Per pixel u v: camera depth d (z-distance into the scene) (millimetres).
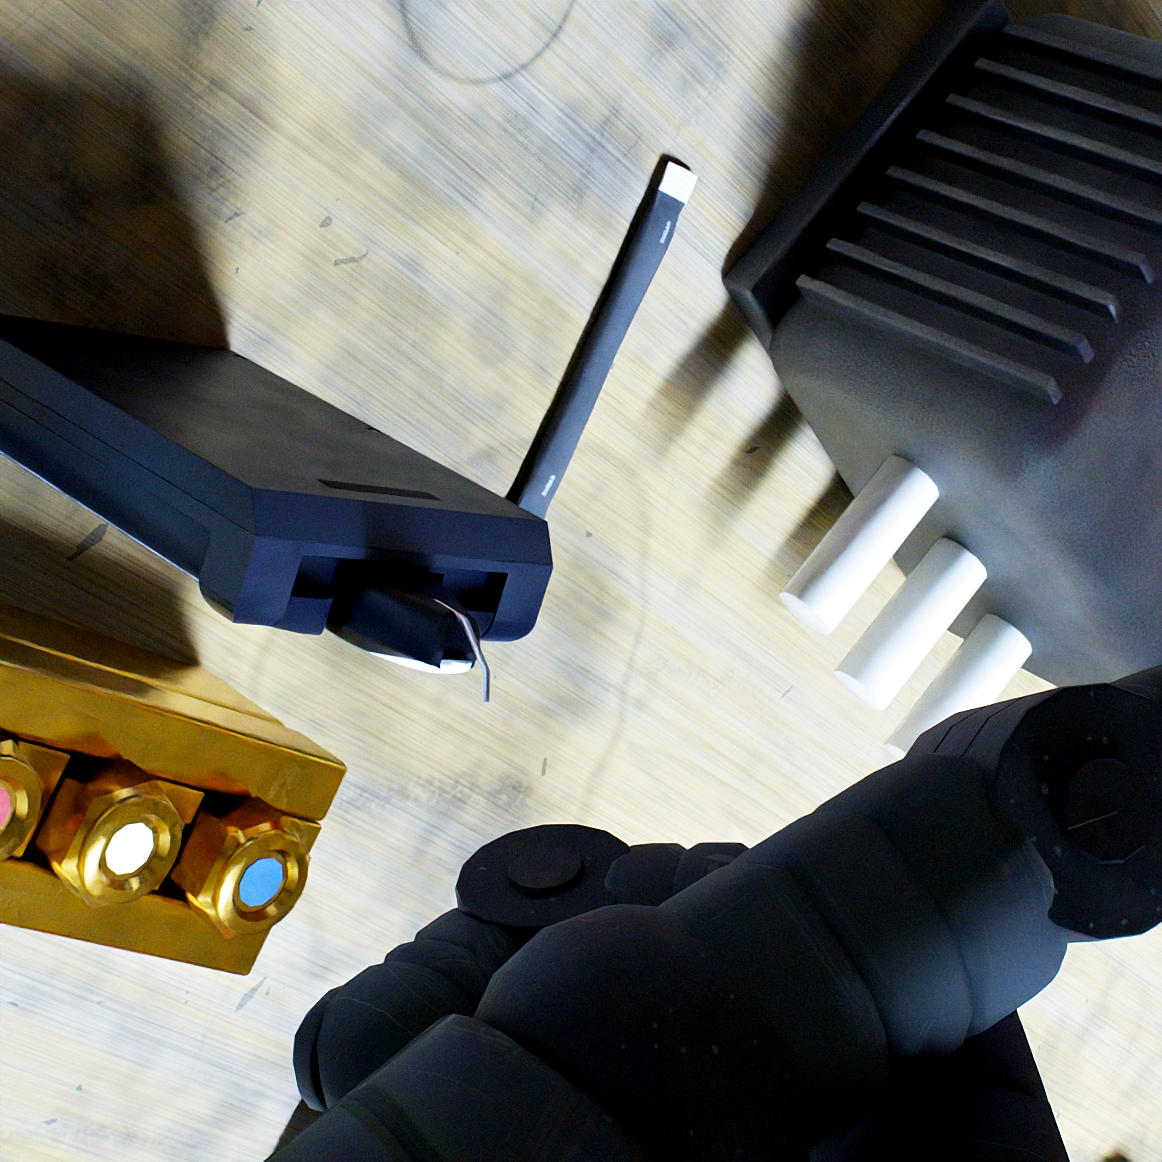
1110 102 756
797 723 868
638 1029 166
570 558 773
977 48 800
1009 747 180
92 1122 721
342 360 693
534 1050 168
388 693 742
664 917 175
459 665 542
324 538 540
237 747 628
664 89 737
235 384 626
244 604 531
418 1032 201
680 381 779
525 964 173
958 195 760
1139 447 729
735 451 805
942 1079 186
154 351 634
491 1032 168
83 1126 719
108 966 707
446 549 563
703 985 169
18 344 592
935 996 175
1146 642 766
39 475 585
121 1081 723
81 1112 717
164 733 612
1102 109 757
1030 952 179
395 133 680
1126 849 181
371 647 547
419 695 750
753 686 847
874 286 763
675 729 828
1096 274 730
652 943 171
